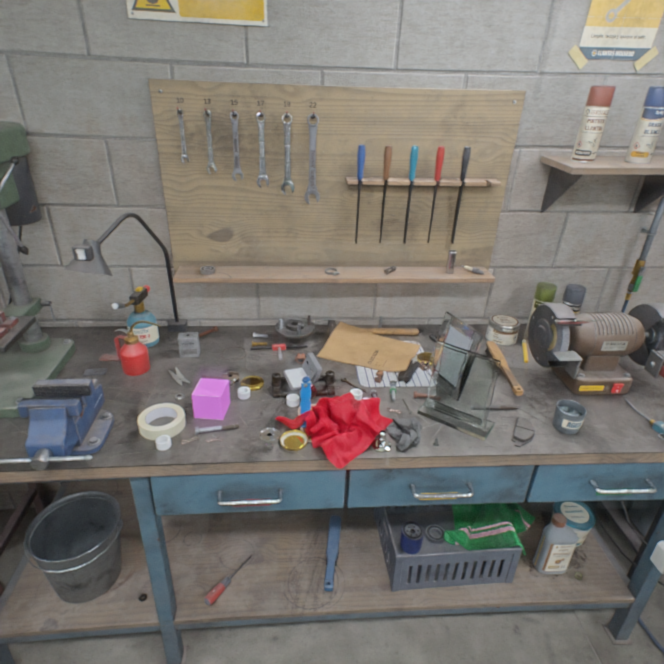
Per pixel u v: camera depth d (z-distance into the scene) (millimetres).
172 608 1493
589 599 1623
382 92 1441
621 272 1809
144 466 1177
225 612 1540
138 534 1775
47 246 1608
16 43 1344
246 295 1741
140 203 1563
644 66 1486
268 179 1505
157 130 1445
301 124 1465
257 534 1787
